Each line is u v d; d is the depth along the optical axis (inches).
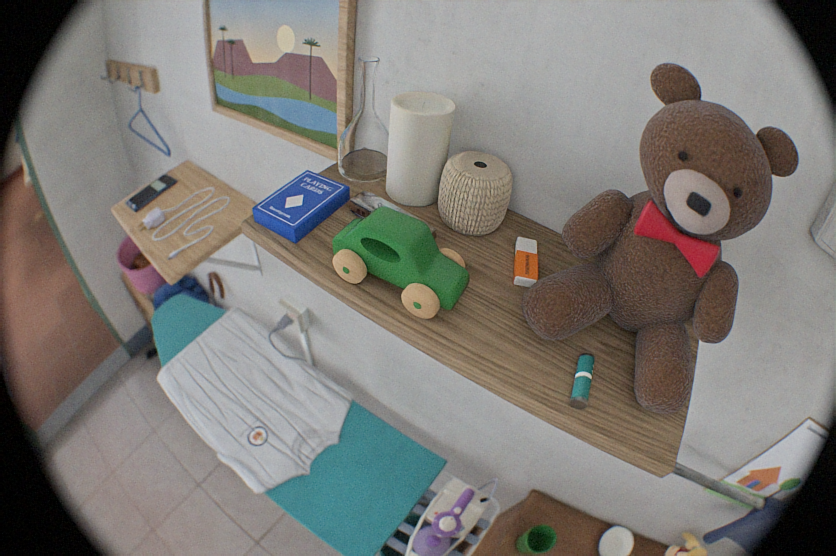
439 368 30.58
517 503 38.68
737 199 7.92
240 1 19.49
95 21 33.90
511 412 28.67
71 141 41.45
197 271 57.21
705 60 9.86
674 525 25.74
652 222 9.96
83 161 45.51
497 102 16.01
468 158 16.17
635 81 12.10
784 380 13.44
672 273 10.71
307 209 16.09
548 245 17.17
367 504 31.89
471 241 16.81
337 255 13.84
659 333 11.56
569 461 28.40
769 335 13.27
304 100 21.78
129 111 42.79
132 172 56.02
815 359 11.62
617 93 12.82
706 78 10.23
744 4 7.43
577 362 12.92
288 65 20.77
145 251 26.88
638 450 10.49
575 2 11.51
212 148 32.31
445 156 16.99
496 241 16.98
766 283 12.43
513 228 17.74
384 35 16.84
